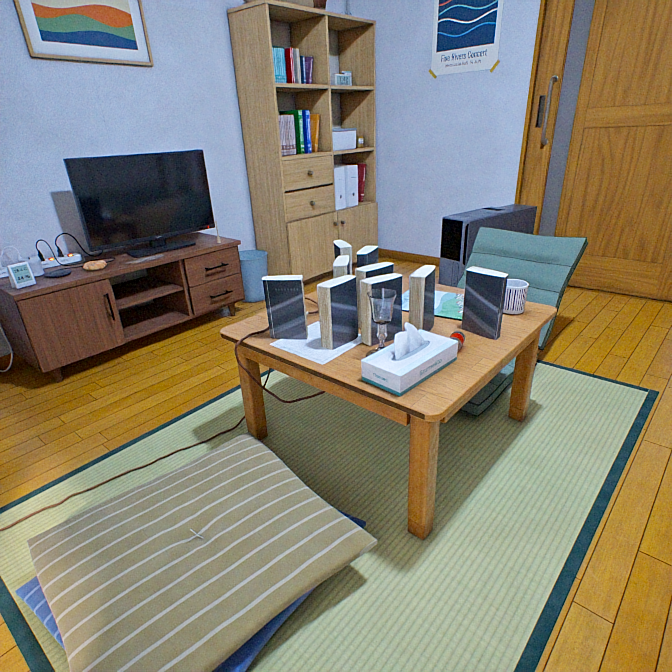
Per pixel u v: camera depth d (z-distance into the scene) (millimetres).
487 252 2150
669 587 1025
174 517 1073
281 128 2644
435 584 1043
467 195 2987
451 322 1366
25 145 1962
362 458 1438
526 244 2047
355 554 989
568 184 2605
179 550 992
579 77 2419
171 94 2361
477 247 2186
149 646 817
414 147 3113
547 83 2507
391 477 1356
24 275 1801
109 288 1979
